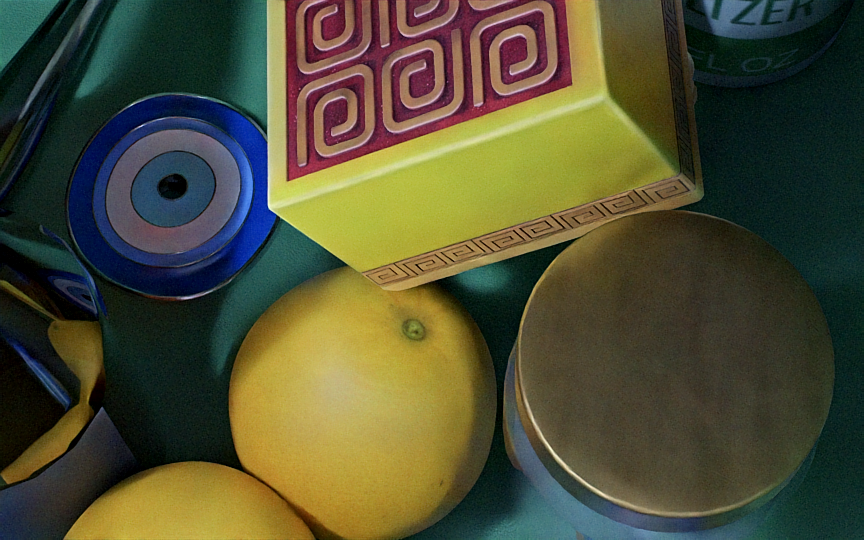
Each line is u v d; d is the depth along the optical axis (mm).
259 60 538
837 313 509
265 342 450
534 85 388
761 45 495
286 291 514
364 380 435
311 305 447
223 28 542
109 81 537
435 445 441
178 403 505
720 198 521
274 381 443
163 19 543
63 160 529
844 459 496
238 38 540
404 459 439
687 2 484
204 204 519
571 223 423
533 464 497
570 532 491
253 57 538
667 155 402
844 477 494
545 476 496
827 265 514
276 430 443
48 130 521
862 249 515
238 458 499
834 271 513
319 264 517
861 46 536
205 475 439
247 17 543
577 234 428
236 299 514
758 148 526
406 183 405
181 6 544
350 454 438
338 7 425
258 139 527
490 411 457
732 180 523
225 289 514
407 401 436
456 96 397
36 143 517
